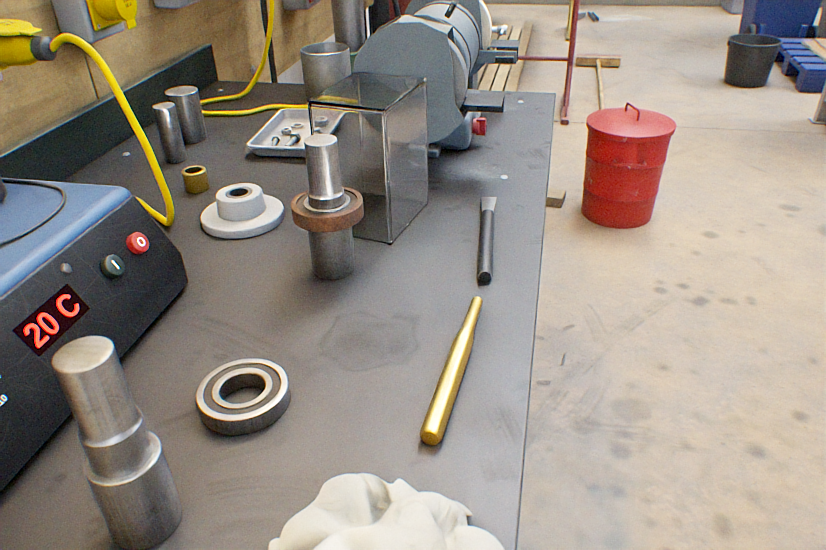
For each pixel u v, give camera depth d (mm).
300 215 700
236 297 727
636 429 1745
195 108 1104
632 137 2431
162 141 1040
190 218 891
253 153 1082
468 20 1065
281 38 1819
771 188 2937
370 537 420
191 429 560
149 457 442
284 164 1039
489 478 507
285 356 638
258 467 523
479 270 735
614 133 2459
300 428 557
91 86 1091
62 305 577
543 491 1585
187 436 553
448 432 548
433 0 1155
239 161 1055
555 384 1901
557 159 3280
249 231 837
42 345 548
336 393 592
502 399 580
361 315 692
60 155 997
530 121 1172
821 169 3091
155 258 687
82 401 395
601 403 1831
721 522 1499
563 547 1457
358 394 590
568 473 1629
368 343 652
